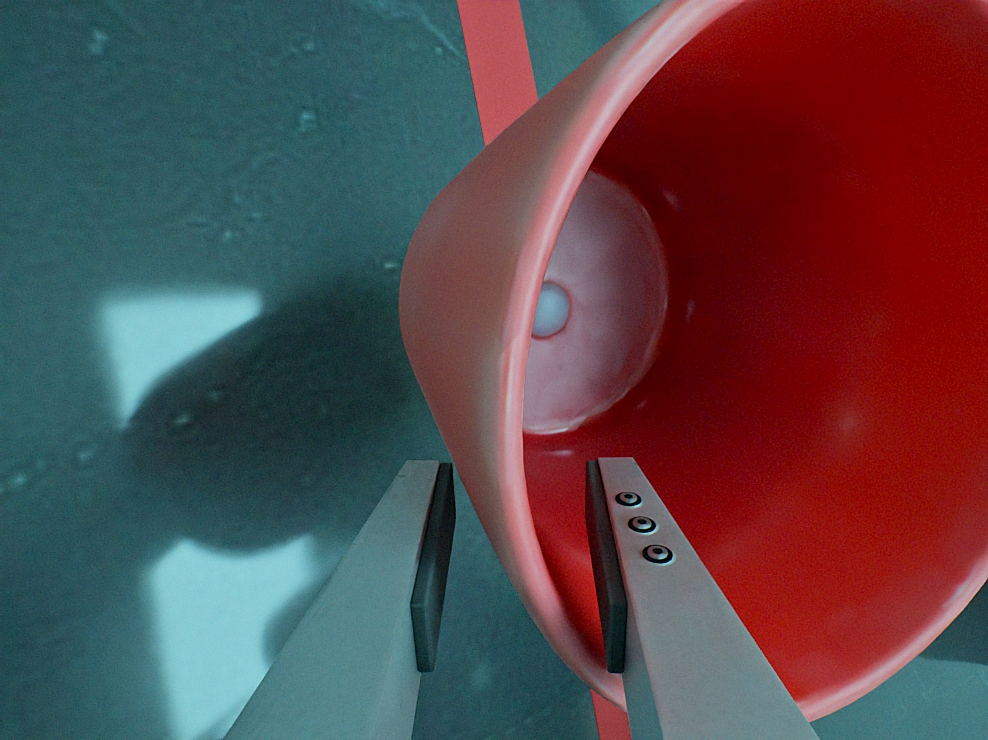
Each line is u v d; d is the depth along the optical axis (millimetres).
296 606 196
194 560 182
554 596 78
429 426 230
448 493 101
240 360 196
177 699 176
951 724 417
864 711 363
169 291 188
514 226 70
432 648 81
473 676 227
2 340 164
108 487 173
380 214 230
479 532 236
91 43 184
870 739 362
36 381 167
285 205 211
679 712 59
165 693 174
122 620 171
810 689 104
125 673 170
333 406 211
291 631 195
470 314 78
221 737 180
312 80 222
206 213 196
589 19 307
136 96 189
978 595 464
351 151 227
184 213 193
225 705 182
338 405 212
